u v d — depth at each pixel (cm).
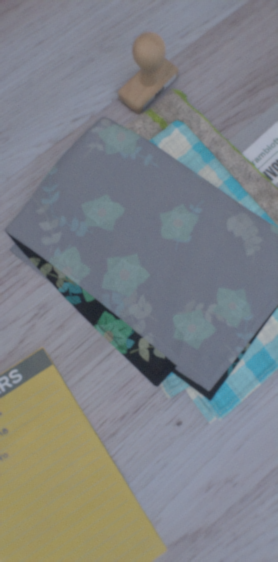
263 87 54.4
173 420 47.1
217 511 45.3
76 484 45.3
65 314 49.4
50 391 47.1
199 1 56.9
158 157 49.3
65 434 46.2
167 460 46.3
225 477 45.9
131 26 56.3
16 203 52.0
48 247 50.2
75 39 56.1
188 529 45.0
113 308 48.6
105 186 49.6
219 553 44.5
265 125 53.4
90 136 50.6
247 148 52.9
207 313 46.6
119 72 55.1
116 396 47.6
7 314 49.5
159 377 47.5
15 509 44.9
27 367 47.6
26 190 52.3
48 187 50.3
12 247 50.8
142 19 56.5
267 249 47.5
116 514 44.7
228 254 47.9
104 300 48.8
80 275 49.4
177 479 45.9
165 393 47.5
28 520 44.7
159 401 47.5
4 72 55.4
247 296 47.0
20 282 50.2
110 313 48.8
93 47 55.9
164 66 53.2
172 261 47.8
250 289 47.1
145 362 47.8
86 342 48.8
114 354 48.5
